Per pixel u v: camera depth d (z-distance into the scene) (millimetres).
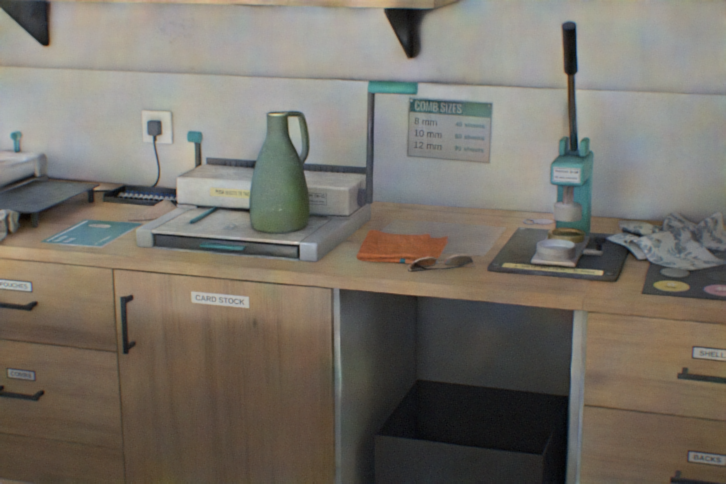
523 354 3115
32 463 2875
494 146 3011
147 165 3313
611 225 2896
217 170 2955
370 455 2862
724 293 2380
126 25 3246
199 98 3217
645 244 2606
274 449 2667
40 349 2787
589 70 2913
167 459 2758
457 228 2863
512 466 2593
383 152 3102
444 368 3190
